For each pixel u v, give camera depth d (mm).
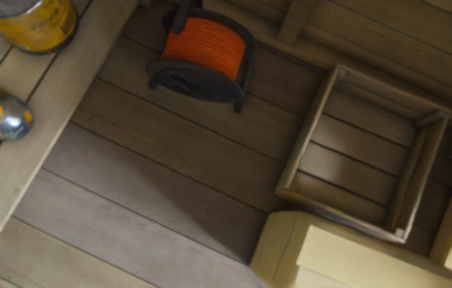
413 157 1051
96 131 1076
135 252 1020
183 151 1076
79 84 996
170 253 1024
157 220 1038
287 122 1105
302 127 1088
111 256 1016
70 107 983
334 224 657
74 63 1006
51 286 996
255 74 1128
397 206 1014
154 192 1052
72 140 1068
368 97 1086
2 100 901
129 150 1070
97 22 1030
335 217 991
